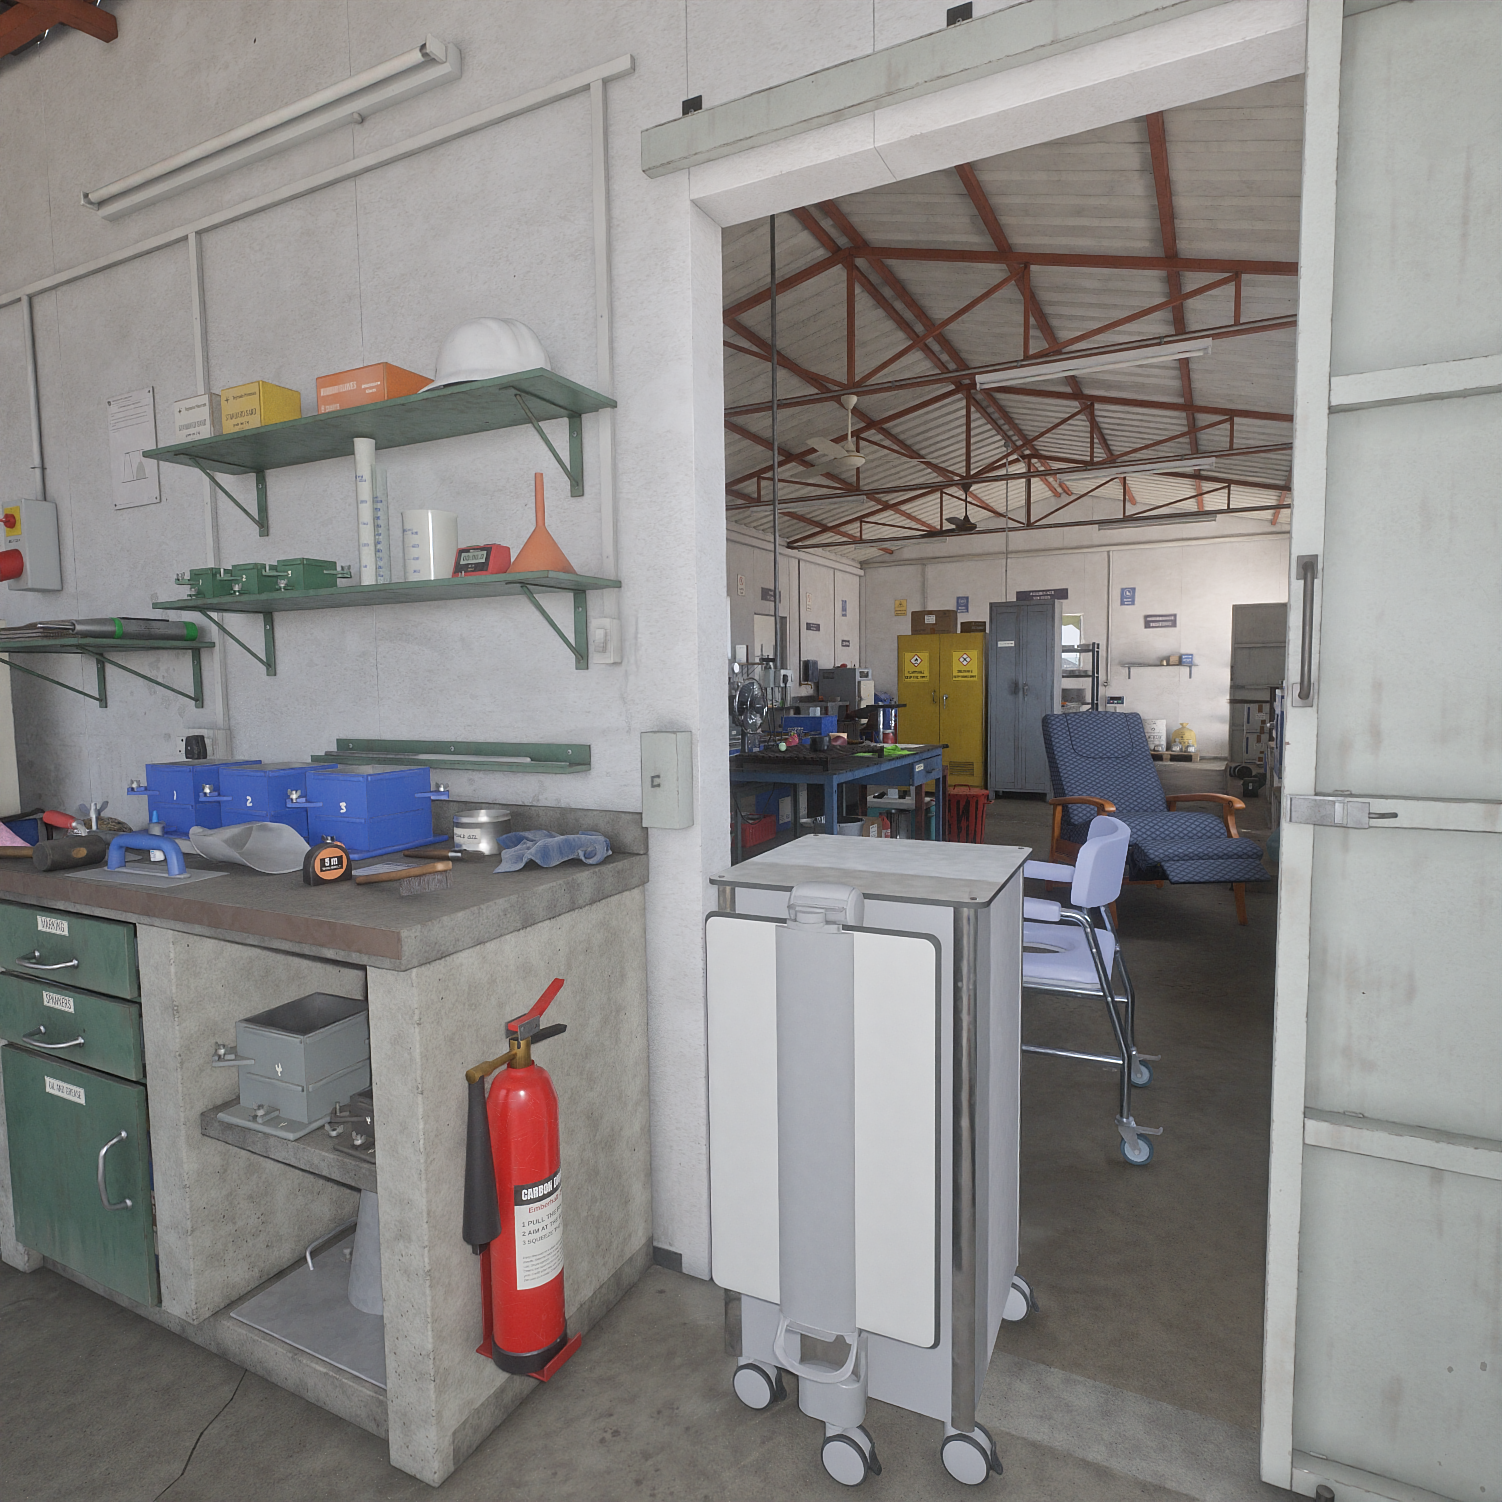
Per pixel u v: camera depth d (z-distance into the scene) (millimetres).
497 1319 1374
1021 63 1355
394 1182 1345
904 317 6905
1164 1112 2498
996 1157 1490
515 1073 1363
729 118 1543
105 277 2460
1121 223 4747
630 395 1746
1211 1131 2391
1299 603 1232
